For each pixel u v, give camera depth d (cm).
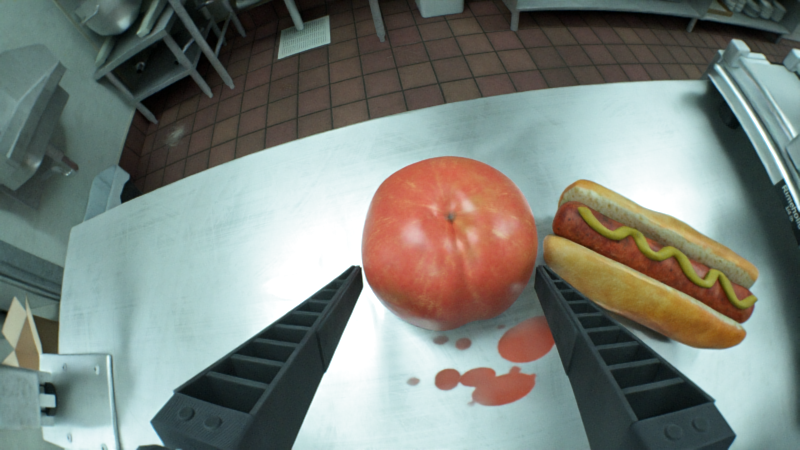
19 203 73.6
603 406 7.1
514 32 151.1
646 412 6.6
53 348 102.1
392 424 17.4
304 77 155.5
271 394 7.5
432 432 17.0
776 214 17.5
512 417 16.7
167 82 141.3
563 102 23.8
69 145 102.7
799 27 121.3
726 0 125.0
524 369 17.6
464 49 148.9
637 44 141.9
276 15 180.7
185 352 20.4
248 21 178.3
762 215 17.8
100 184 118.9
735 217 18.3
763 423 12.2
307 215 22.9
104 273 24.0
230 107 156.6
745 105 17.7
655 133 21.9
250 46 176.0
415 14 164.5
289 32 173.9
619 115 22.8
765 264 16.5
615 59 138.5
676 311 13.6
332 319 12.1
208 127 154.0
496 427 16.6
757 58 19.9
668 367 6.9
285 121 146.1
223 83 166.4
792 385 12.4
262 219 23.3
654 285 14.0
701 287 13.4
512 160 22.5
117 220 26.0
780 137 15.4
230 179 25.2
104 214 26.7
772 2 116.3
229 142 147.0
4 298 107.2
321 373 11.0
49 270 85.0
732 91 18.6
